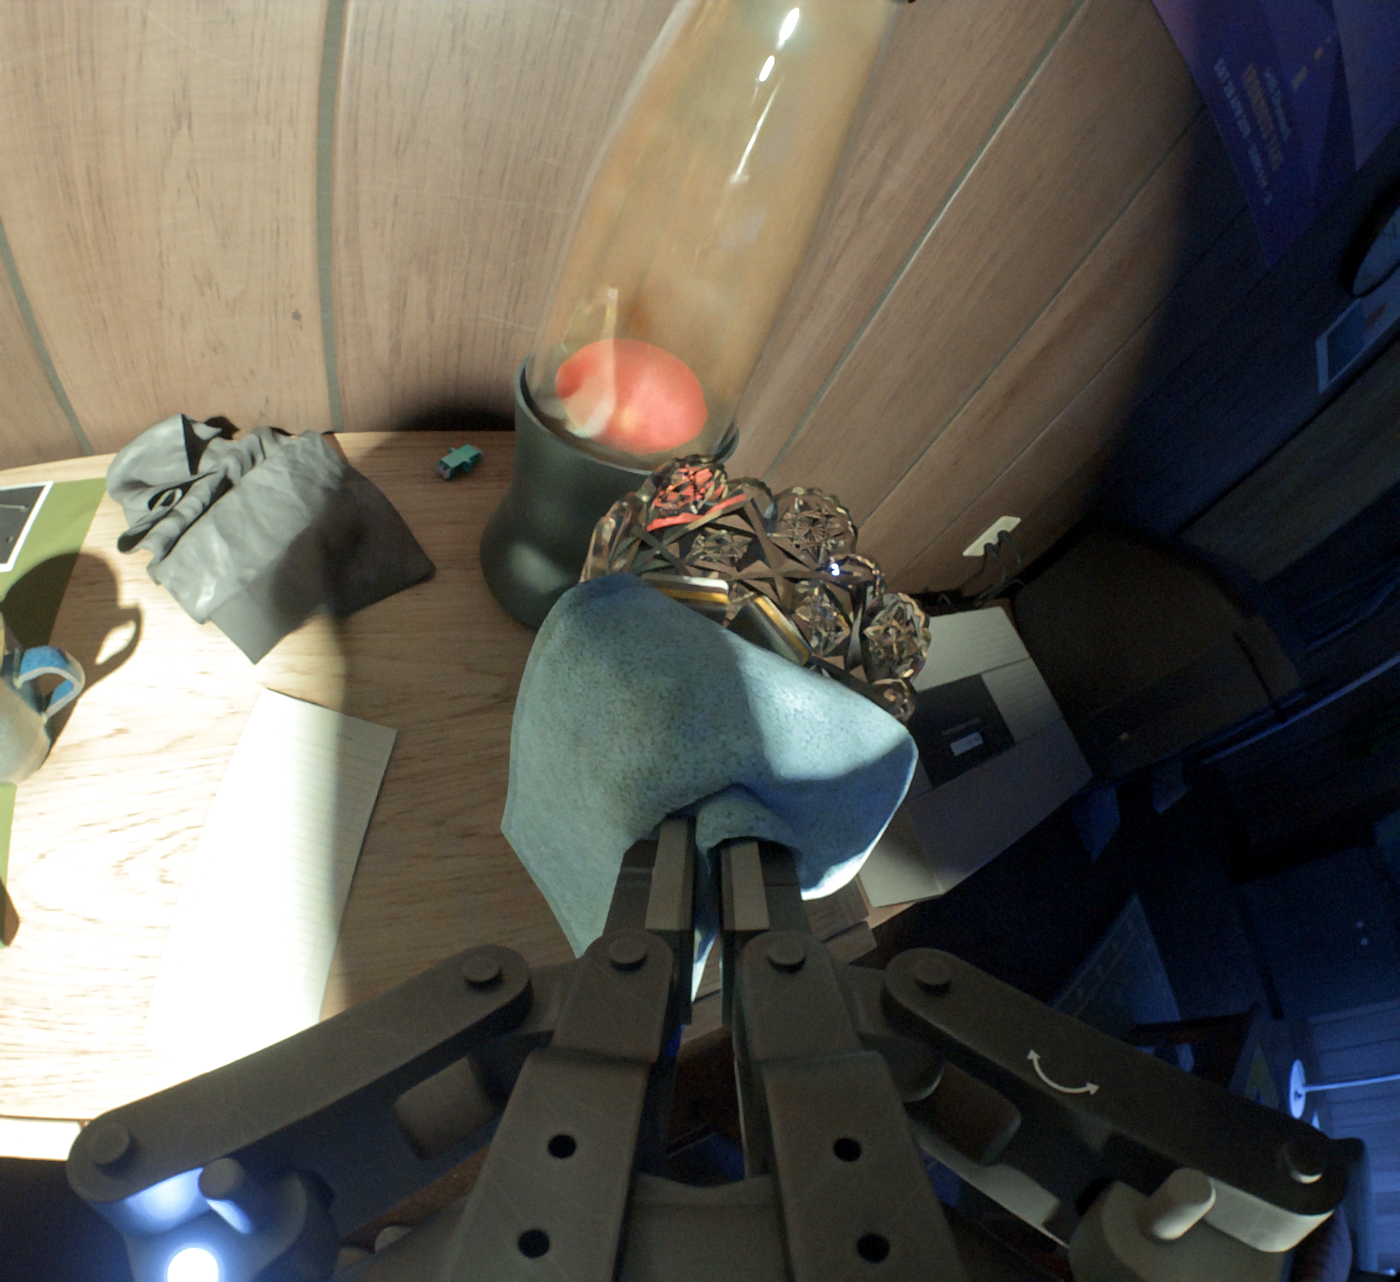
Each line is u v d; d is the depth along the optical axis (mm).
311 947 170
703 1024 217
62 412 199
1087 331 474
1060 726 723
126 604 201
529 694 132
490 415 377
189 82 109
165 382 232
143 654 195
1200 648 631
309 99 149
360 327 274
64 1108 78
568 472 213
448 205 231
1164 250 375
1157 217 335
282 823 191
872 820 111
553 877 162
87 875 136
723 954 70
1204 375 614
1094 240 358
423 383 330
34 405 181
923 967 55
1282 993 1374
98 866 140
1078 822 1521
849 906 276
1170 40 173
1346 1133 930
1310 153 238
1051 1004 1113
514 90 187
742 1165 616
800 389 459
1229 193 304
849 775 104
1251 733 1959
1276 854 1681
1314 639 1609
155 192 143
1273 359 618
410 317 283
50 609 176
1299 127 213
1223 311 478
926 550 865
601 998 54
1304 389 772
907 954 60
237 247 193
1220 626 601
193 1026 128
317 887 184
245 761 196
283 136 158
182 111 119
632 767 101
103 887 138
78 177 109
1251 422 841
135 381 218
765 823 94
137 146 118
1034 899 1299
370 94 161
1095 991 1181
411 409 344
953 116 246
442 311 289
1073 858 1446
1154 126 246
